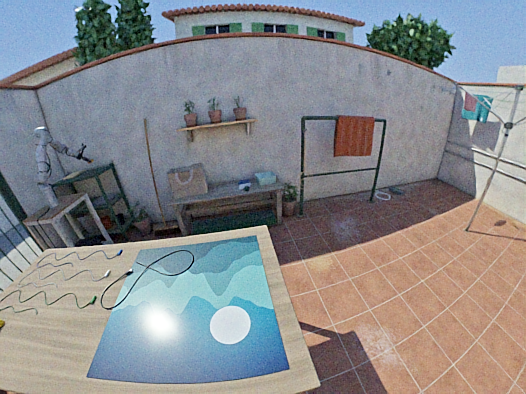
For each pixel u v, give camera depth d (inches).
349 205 87.85
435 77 74.95
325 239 66.78
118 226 62.75
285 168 83.38
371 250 58.80
